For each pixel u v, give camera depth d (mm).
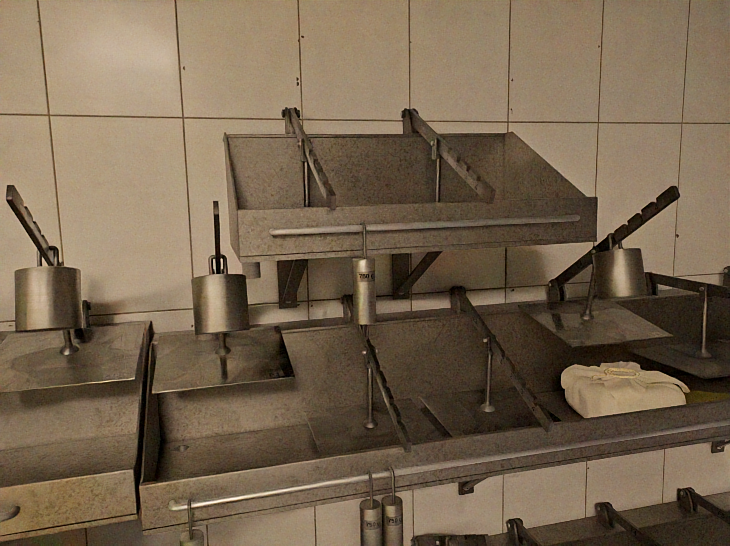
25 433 1106
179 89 1176
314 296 1301
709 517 1572
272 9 1202
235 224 910
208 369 1038
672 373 1482
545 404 1317
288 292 1219
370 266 872
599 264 1182
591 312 1328
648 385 1196
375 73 1273
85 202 1157
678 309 1461
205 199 1215
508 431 1010
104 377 951
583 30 1389
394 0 1264
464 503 1469
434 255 1141
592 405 1175
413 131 1263
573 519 1561
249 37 1197
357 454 941
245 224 849
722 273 1587
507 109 1365
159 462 1088
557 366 1392
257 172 1155
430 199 1256
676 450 1621
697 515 1566
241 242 851
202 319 951
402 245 916
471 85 1334
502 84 1353
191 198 1207
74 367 979
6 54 1092
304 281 1291
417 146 1233
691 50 1471
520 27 1347
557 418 1189
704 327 1313
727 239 1575
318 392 1245
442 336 1304
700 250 1557
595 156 1440
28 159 1123
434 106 1318
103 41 1130
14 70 1099
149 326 1169
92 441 1123
